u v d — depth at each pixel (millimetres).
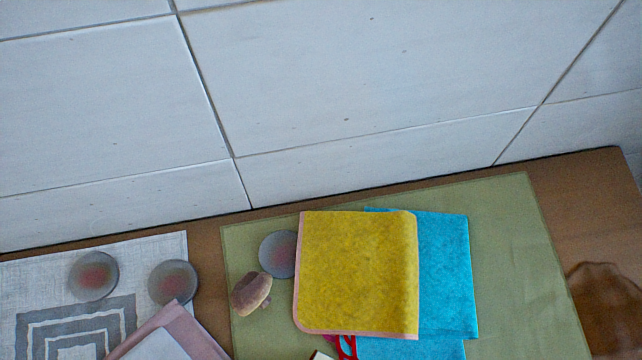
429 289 558
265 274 547
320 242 584
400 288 542
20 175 433
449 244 579
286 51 341
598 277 578
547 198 614
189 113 391
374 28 336
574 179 623
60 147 402
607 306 567
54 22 278
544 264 584
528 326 559
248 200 593
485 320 562
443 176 628
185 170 484
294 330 559
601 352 549
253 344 554
